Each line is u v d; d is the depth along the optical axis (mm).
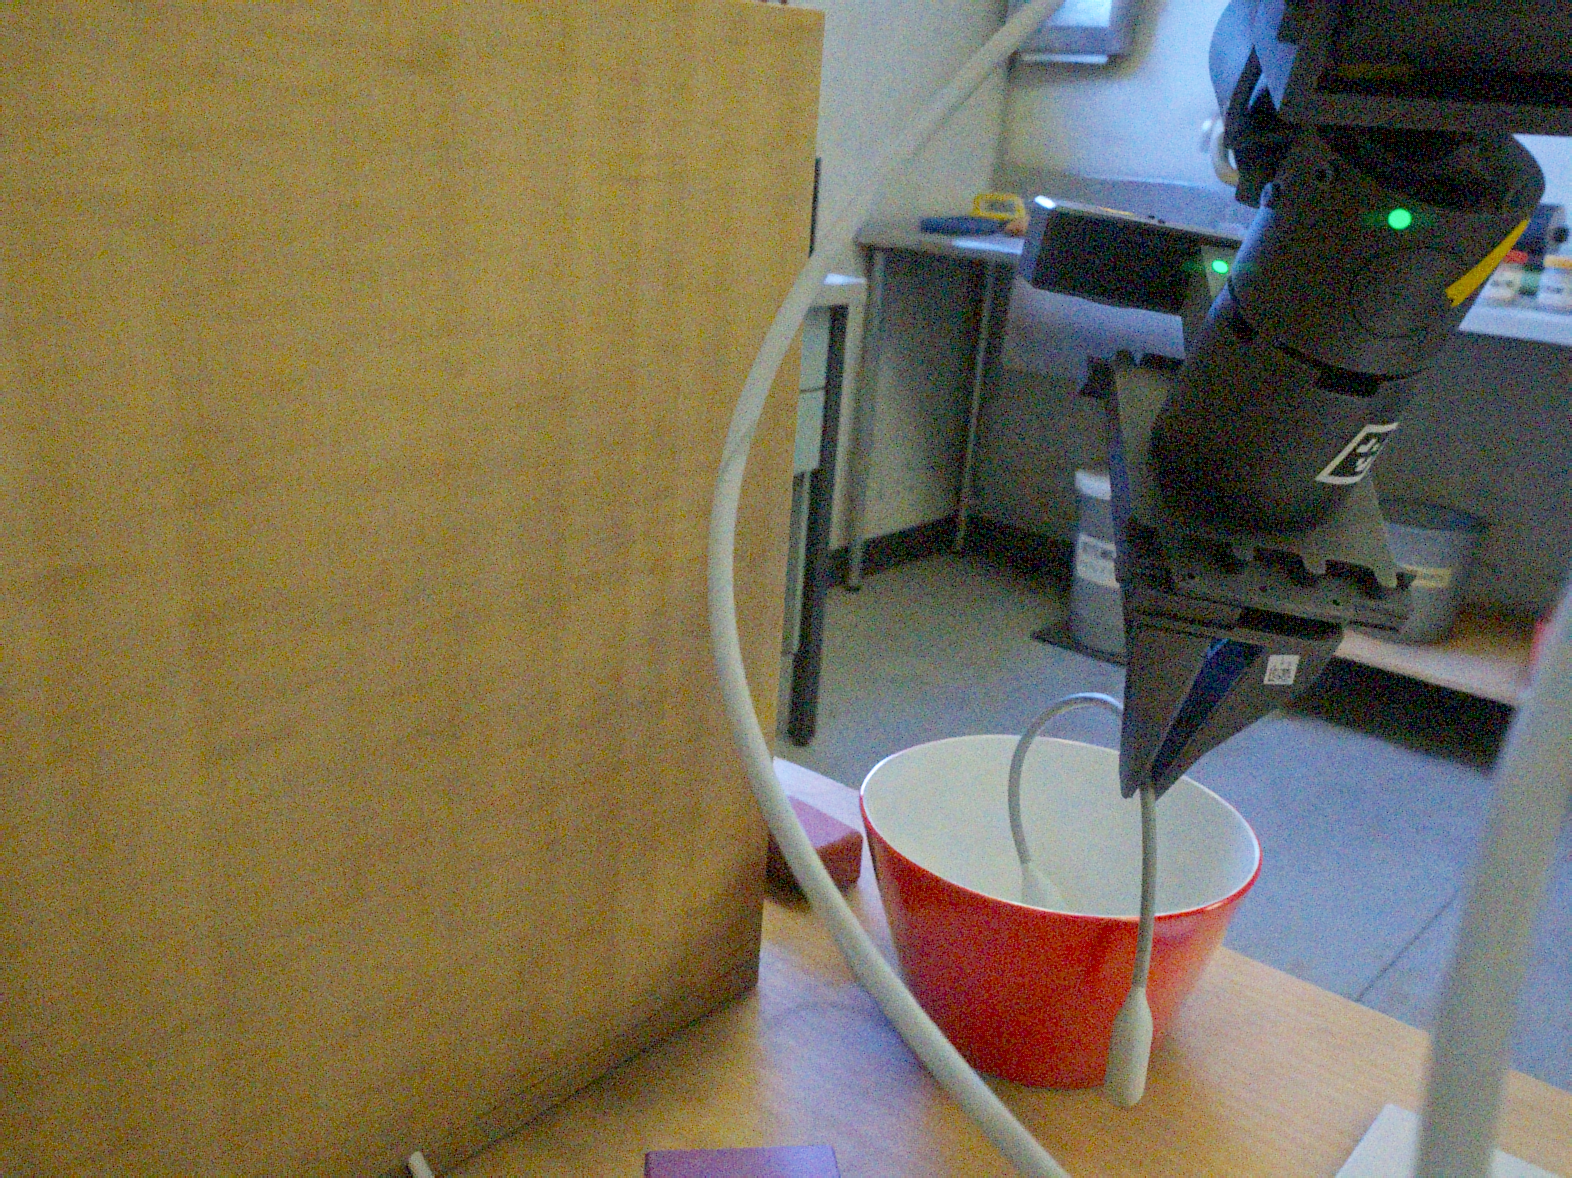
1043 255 477
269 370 351
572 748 460
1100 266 478
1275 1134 508
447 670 414
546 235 403
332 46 343
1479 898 106
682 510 471
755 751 265
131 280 322
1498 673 3008
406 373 380
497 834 445
